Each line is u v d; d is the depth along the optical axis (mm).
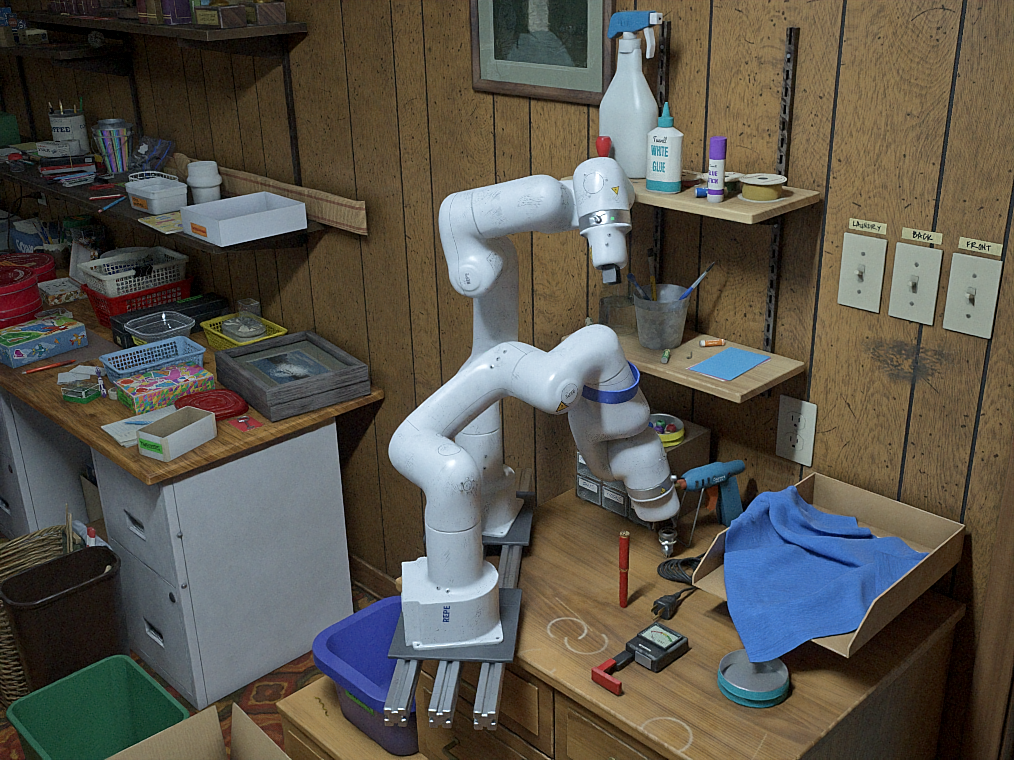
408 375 2627
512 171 2165
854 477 1792
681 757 1404
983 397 1593
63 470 3204
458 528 1515
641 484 1729
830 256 1706
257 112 2772
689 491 1837
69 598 2377
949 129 1519
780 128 1692
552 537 1902
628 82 1746
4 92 3927
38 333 2959
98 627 2450
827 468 1826
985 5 1437
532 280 2217
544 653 1602
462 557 1535
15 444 3083
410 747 2100
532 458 2378
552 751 1632
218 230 2448
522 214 1632
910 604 1694
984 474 1627
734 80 1740
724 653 1592
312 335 2835
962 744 1780
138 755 2030
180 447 2390
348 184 2578
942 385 1634
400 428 1585
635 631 1646
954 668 1762
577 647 1613
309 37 2522
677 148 1652
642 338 1857
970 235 1538
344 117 2513
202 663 2570
